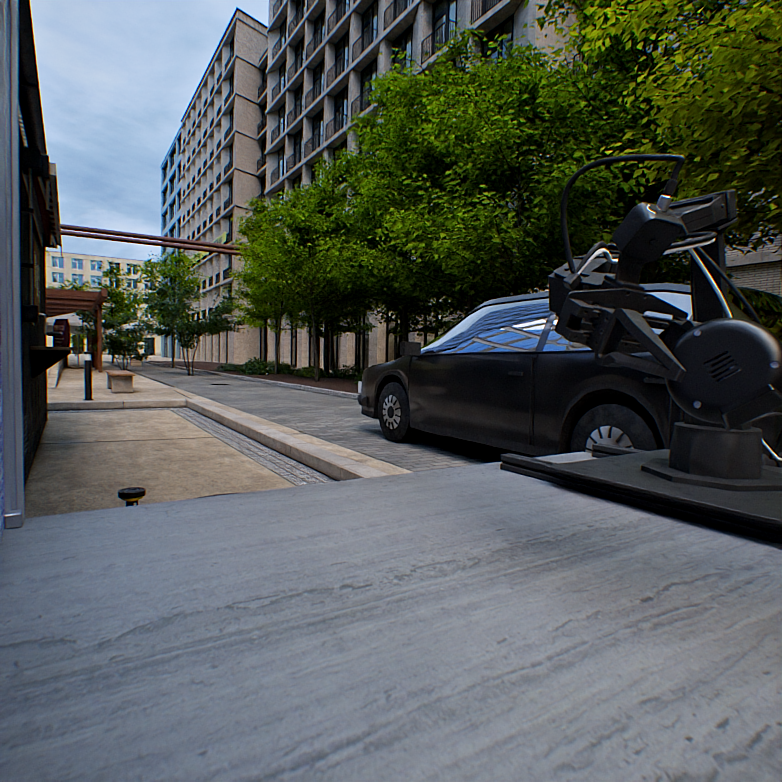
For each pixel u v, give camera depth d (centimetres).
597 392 349.9
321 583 50.5
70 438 549.0
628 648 40.1
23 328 346.4
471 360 456.6
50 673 35.2
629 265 52.1
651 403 315.4
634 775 27.6
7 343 63.7
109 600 45.9
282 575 52.1
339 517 71.4
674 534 67.3
